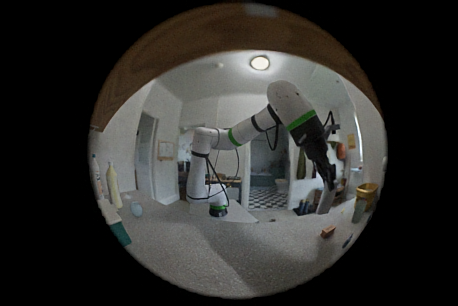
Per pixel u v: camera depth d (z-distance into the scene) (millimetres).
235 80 1725
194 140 487
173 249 151
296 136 227
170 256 116
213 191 642
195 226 315
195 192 535
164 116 1833
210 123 2268
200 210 705
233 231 312
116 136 323
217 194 650
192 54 66
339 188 1365
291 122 219
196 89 1939
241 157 2112
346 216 189
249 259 162
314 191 1820
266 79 1627
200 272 93
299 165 1813
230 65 1309
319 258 76
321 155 195
